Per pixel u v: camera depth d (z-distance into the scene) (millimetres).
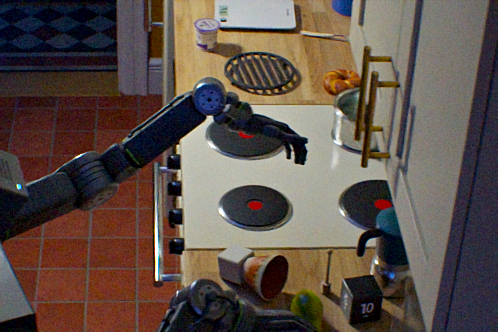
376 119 1977
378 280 2426
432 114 1613
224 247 2541
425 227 1659
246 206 2647
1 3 5241
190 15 3344
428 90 1636
